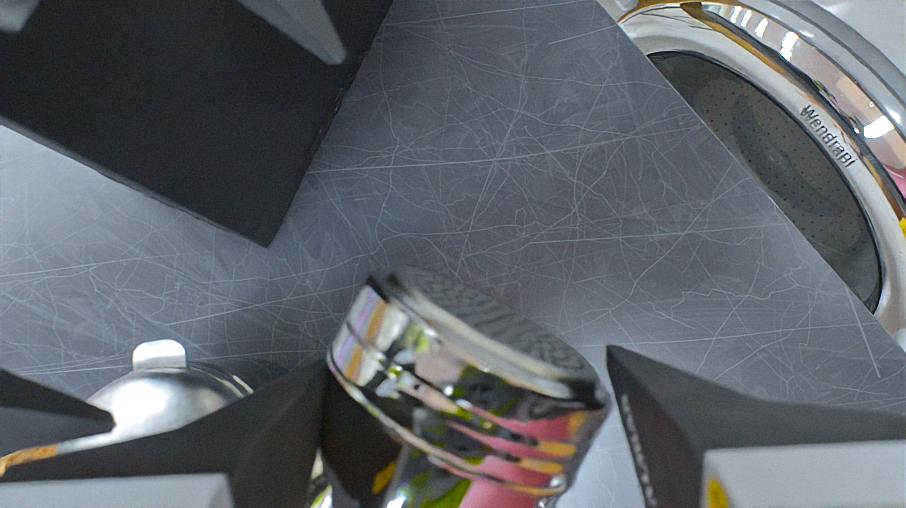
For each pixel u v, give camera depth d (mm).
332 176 351
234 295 339
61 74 157
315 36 129
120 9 167
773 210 342
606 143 352
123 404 225
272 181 311
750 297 333
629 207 344
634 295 334
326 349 333
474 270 339
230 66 230
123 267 344
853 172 441
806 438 89
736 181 345
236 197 280
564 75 360
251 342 334
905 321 490
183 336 336
